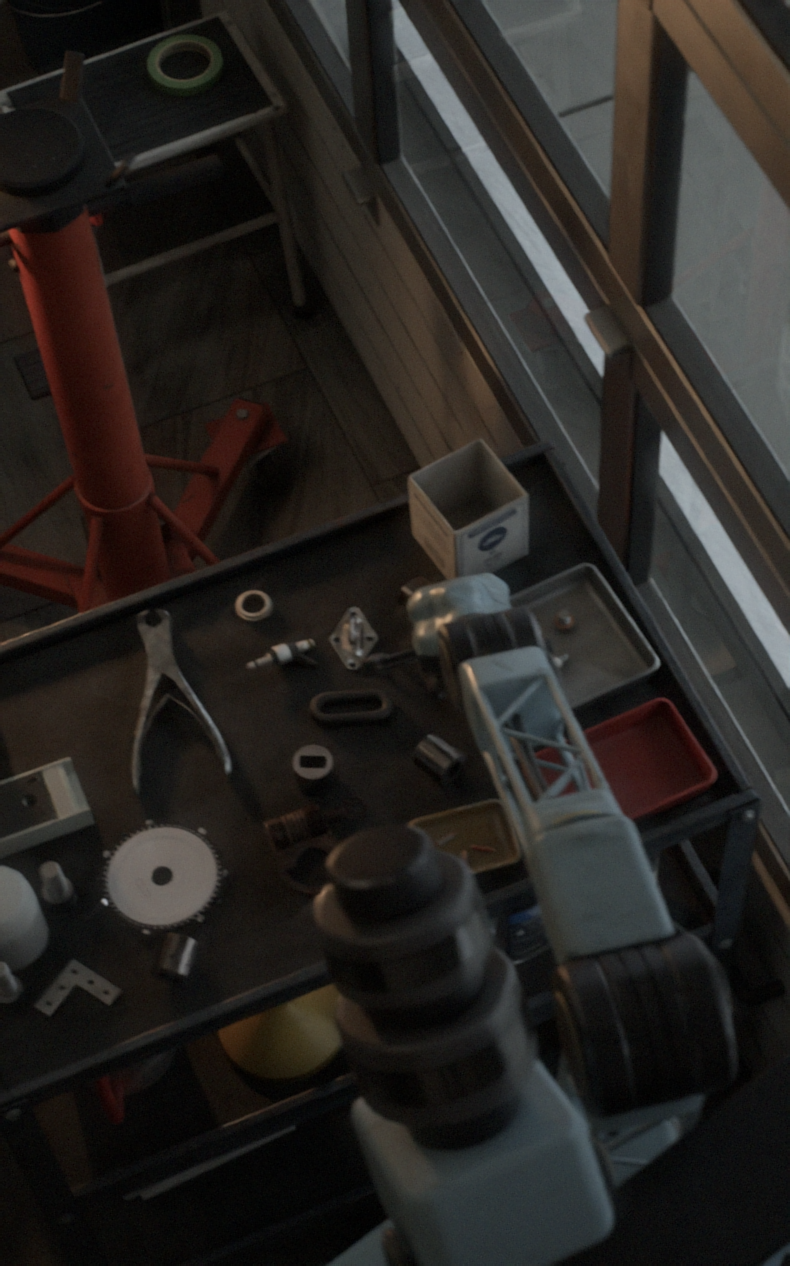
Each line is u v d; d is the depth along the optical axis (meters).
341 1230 3.147
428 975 1.521
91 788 2.523
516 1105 1.614
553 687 2.037
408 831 1.551
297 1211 2.986
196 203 4.049
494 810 2.483
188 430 3.811
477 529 2.553
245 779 2.523
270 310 3.928
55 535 3.718
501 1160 1.582
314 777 2.477
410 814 2.495
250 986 2.404
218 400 3.841
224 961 2.418
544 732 2.083
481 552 2.594
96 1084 2.518
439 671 2.272
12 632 3.631
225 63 3.556
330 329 3.904
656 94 2.208
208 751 2.541
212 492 3.565
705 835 2.980
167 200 4.055
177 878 2.462
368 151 3.288
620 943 1.786
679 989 1.739
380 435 3.793
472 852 2.465
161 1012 2.393
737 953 3.045
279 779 2.521
